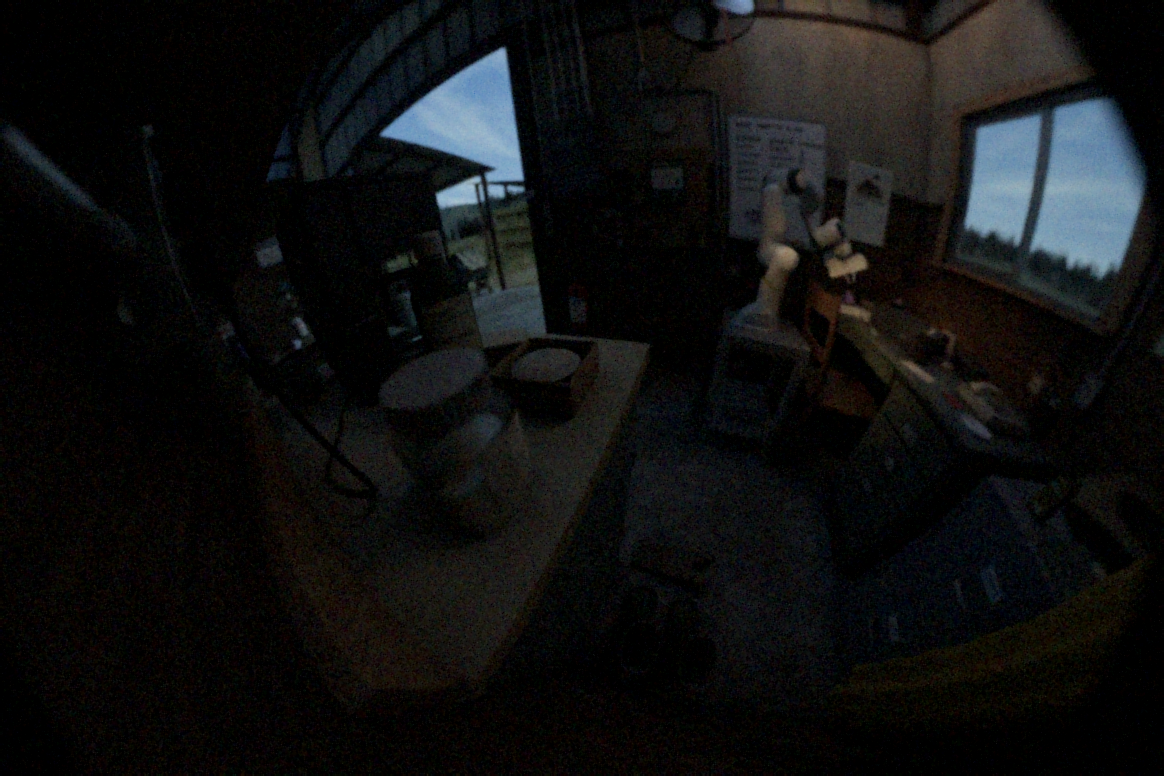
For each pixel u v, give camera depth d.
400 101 1.437
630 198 1.413
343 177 0.213
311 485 0.217
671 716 0.214
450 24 0.905
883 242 0.765
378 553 0.159
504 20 0.861
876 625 0.285
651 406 1.638
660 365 2.003
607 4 0.638
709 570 0.773
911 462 0.380
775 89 0.640
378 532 0.175
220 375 0.190
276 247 1.141
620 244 1.588
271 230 1.066
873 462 0.557
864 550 0.475
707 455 1.241
